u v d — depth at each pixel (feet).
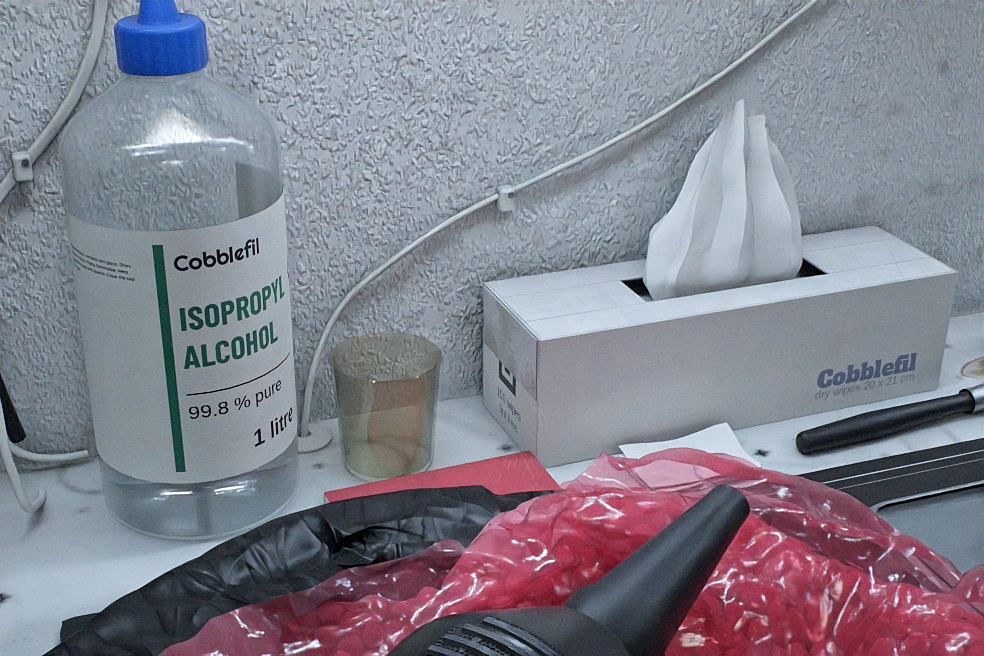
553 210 2.122
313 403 2.113
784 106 2.193
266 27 1.844
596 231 2.166
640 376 2.001
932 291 2.155
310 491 1.940
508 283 2.090
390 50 1.920
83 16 1.754
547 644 1.141
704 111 2.144
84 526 1.851
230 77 1.855
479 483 1.923
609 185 2.139
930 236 2.417
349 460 2.020
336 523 1.651
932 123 2.314
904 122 2.292
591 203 2.141
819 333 2.100
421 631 1.186
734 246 2.058
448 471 1.951
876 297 2.114
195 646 1.461
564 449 2.004
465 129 2.012
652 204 2.182
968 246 2.459
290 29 1.857
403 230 2.044
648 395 2.022
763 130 2.072
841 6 2.153
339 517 1.664
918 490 1.950
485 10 1.945
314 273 2.022
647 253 2.117
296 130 1.920
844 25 2.170
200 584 1.582
